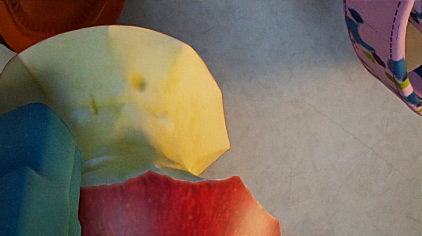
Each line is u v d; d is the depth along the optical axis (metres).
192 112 0.209
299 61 0.410
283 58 0.407
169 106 0.200
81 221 0.157
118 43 0.197
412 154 0.441
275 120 0.415
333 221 0.440
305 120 0.419
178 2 0.386
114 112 0.191
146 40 0.200
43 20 0.349
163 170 0.169
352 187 0.437
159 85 0.200
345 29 0.412
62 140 0.154
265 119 0.414
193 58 0.206
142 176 0.159
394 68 0.286
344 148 0.430
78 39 0.196
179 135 0.203
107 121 0.189
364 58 0.308
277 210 0.429
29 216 0.129
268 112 0.413
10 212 0.128
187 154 0.205
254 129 0.414
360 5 0.275
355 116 0.426
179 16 0.388
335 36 0.411
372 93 0.425
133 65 0.197
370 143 0.433
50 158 0.148
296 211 0.432
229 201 0.165
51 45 0.196
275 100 0.412
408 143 0.439
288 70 0.410
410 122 0.436
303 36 0.407
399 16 0.262
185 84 0.205
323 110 0.421
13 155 0.149
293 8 0.402
